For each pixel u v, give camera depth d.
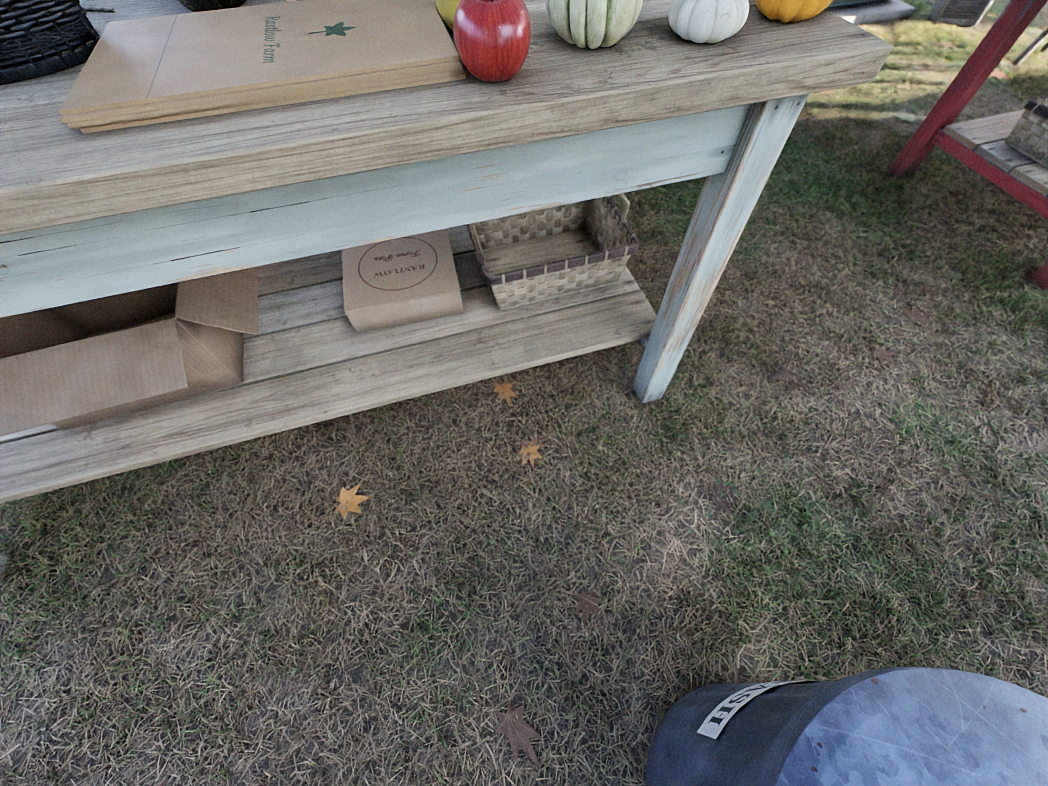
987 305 1.264
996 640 0.809
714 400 1.098
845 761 0.331
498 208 0.537
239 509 0.951
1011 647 0.805
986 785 0.315
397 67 0.396
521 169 0.503
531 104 0.391
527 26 0.378
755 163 0.571
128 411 0.865
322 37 0.427
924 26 2.330
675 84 0.414
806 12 0.464
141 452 0.823
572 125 0.417
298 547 0.920
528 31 0.382
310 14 0.460
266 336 0.973
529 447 1.035
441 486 0.980
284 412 0.867
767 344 1.192
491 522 0.943
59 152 0.354
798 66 0.436
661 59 0.436
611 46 0.454
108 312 0.948
